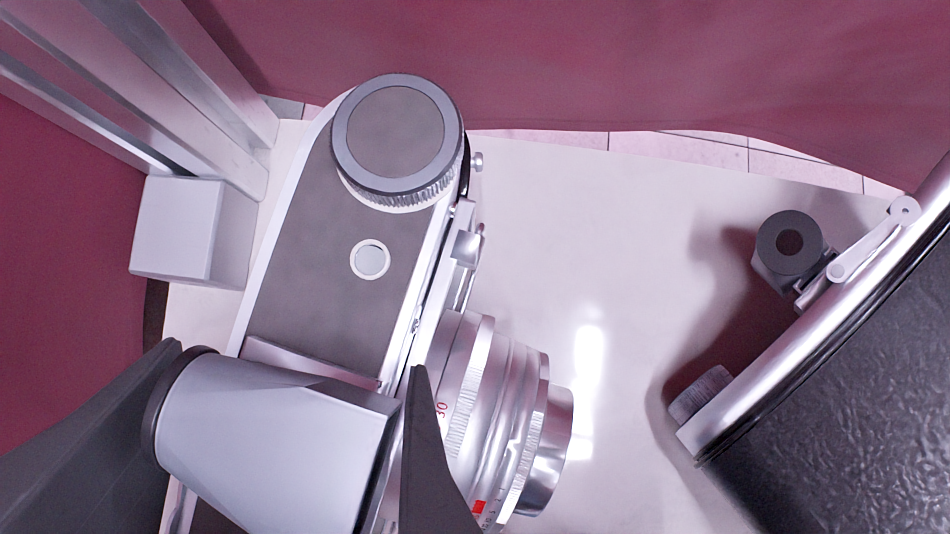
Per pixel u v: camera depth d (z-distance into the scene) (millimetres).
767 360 161
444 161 103
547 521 200
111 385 76
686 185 219
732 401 166
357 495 75
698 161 953
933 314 131
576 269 213
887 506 129
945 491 120
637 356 209
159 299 906
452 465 123
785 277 170
